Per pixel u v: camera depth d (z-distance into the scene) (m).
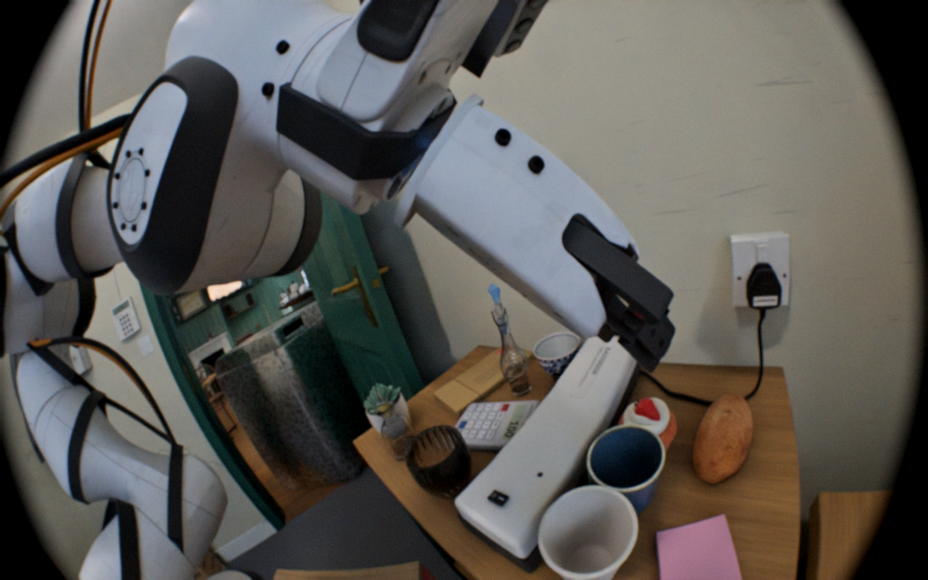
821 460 0.139
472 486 0.263
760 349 0.211
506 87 0.410
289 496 1.372
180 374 0.875
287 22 0.071
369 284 0.688
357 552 0.928
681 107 0.232
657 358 0.131
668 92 0.235
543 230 0.093
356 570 0.377
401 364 0.739
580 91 0.326
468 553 0.241
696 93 0.207
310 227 0.195
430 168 0.090
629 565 0.157
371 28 0.063
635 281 0.088
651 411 0.241
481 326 0.739
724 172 0.223
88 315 0.143
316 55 0.074
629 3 0.203
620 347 0.378
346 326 1.043
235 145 0.083
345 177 0.100
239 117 0.078
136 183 0.058
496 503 0.226
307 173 0.107
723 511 0.141
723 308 0.281
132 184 0.057
